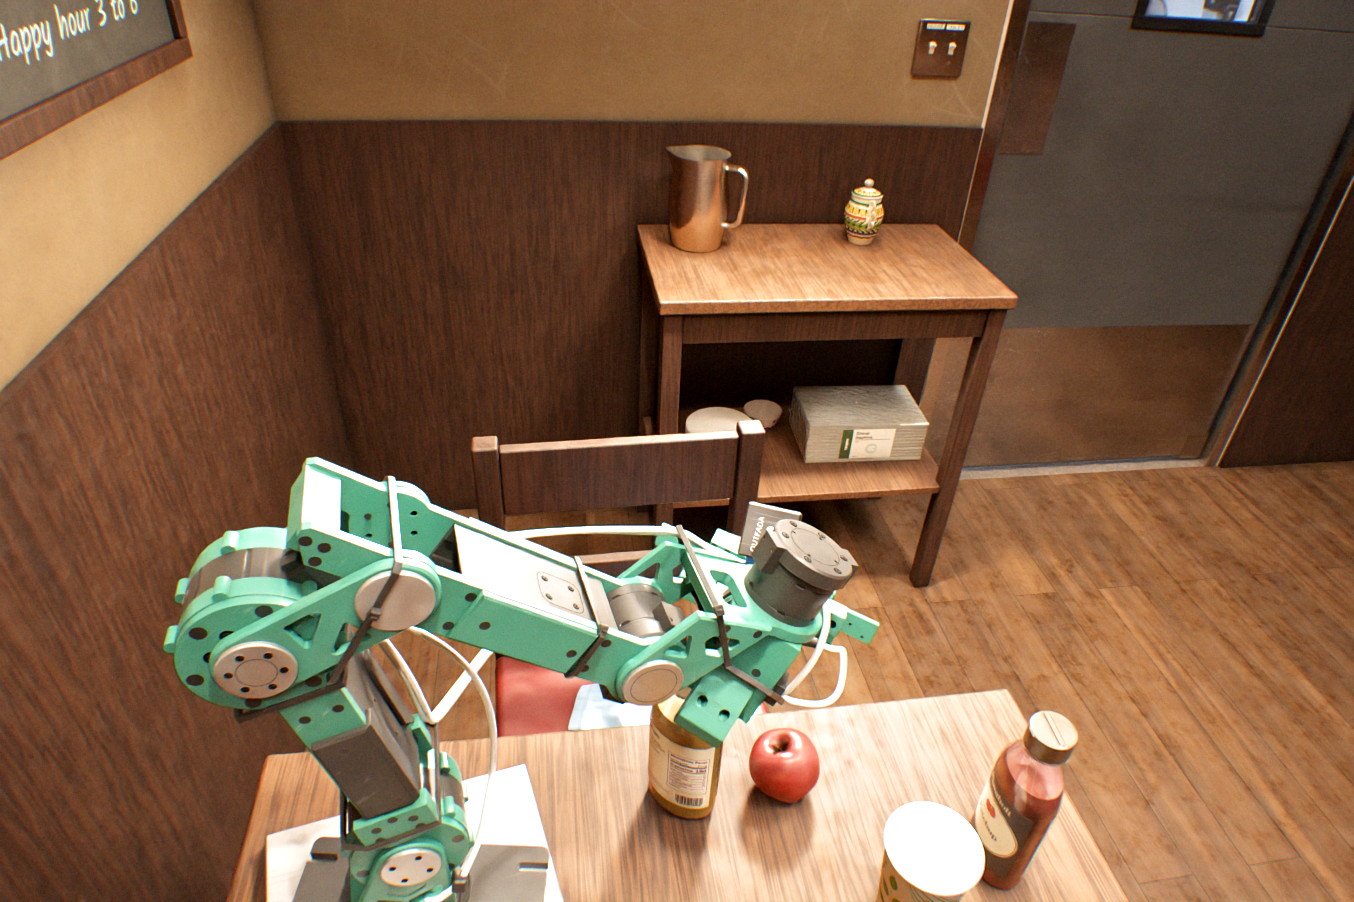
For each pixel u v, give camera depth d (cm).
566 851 75.9
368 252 189.2
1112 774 171.9
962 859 68.8
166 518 113.0
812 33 177.6
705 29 174.1
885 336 172.7
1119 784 169.9
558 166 184.7
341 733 49.7
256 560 45.0
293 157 175.2
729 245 185.7
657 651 53.3
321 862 71.4
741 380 223.4
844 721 89.4
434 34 167.1
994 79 189.0
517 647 49.5
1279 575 226.3
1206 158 211.3
